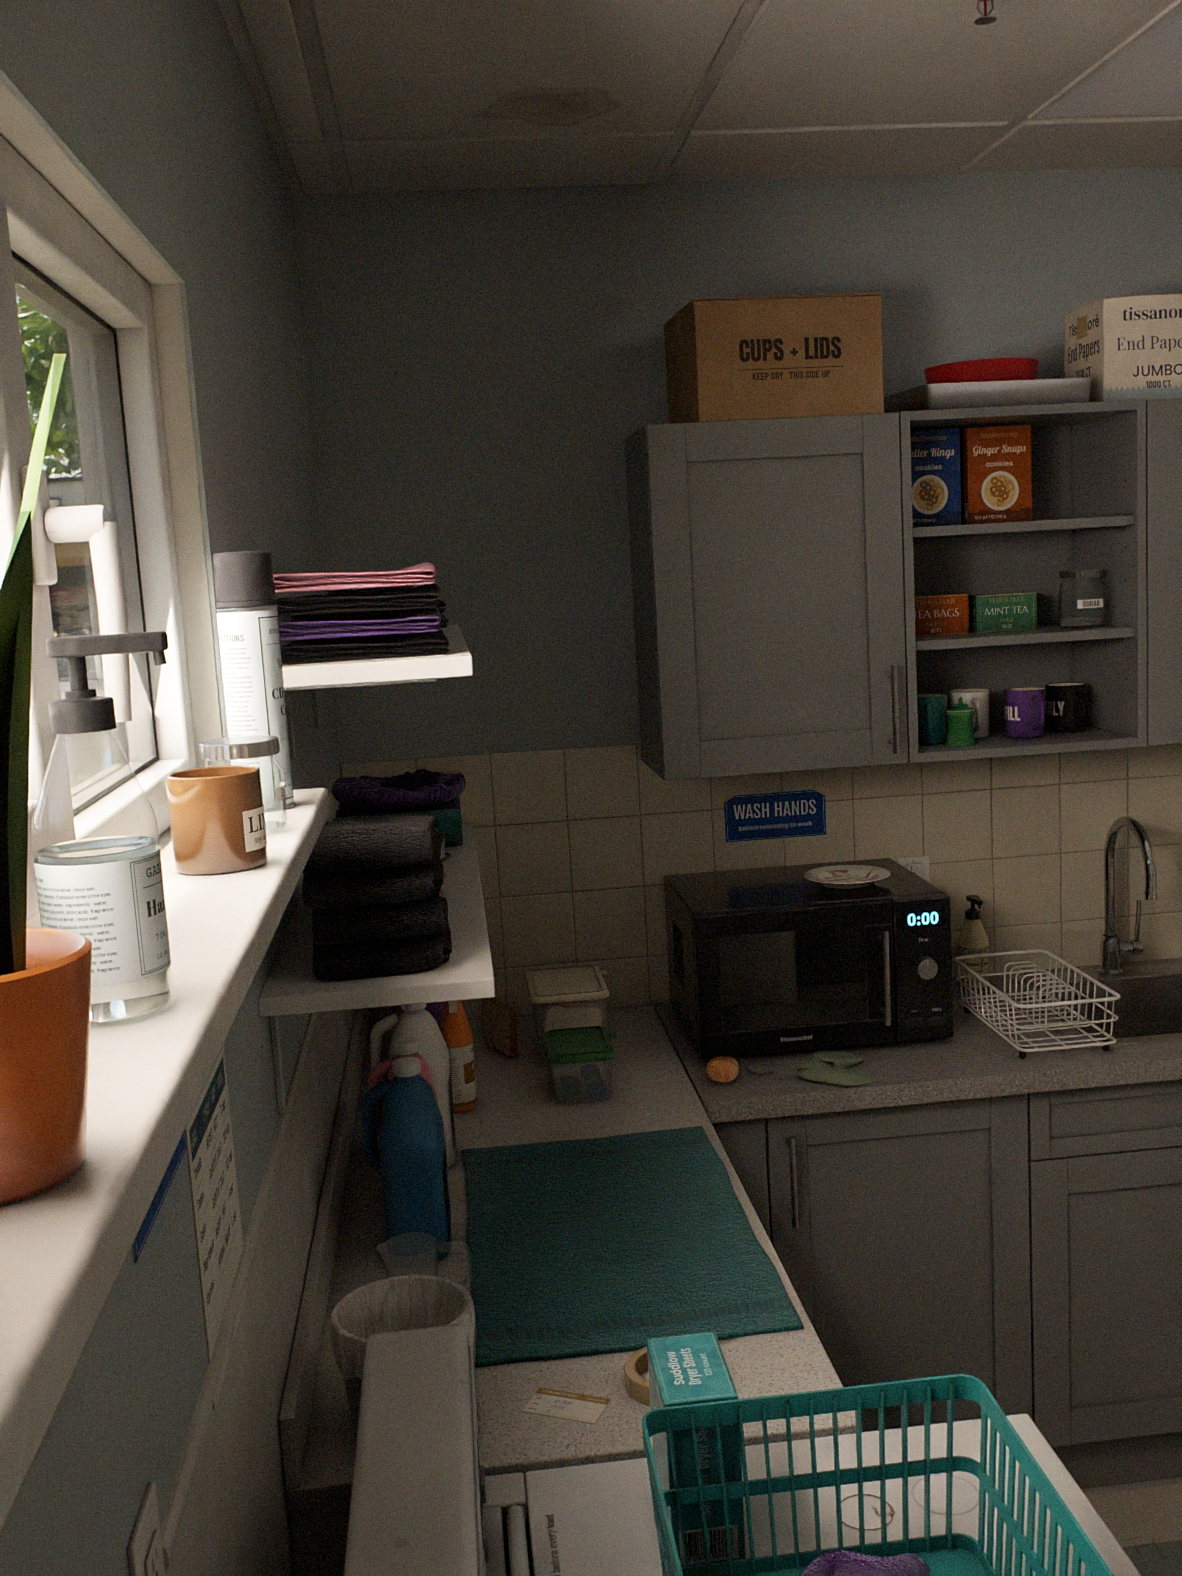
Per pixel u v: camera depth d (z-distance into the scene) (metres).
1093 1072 2.693
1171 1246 2.812
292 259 2.831
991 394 2.824
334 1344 1.626
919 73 2.382
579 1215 2.185
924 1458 1.401
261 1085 1.624
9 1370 0.427
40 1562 0.738
